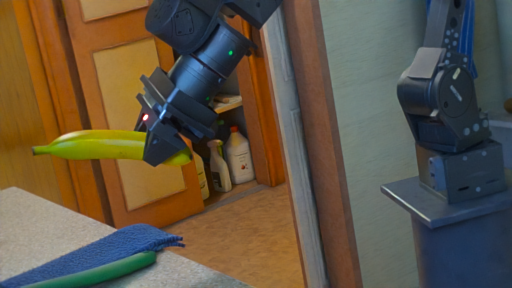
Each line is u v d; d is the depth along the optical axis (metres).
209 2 0.931
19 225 1.217
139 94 0.989
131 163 3.613
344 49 2.474
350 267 2.605
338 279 2.673
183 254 3.438
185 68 0.957
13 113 3.575
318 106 2.492
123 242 1.053
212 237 3.558
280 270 3.132
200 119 0.957
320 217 2.649
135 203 3.648
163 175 3.710
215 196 4.046
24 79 3.356
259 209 3.776
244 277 3.129
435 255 1.227
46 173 3.480
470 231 1.192
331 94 2.465
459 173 1.185
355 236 2.590
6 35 3.365
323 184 2.586
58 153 0.985
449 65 1.151
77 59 3.418
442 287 1.236
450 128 1.166
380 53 2.557
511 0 2.777
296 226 2.657
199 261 3.342
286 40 2.517
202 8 0.927
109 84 3.510
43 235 1.159
